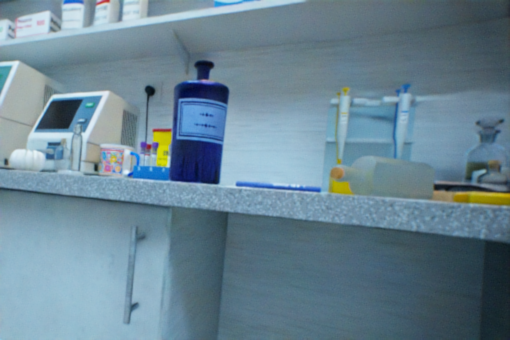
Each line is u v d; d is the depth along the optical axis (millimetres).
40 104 1156
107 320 599
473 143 861
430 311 885
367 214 405
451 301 869
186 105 562
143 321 569
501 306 775
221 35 1028
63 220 648
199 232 761
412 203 387
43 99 1169
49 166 935
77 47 1213
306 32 966
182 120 566
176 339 657
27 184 637
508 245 765
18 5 1555
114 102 989
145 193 531
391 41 940
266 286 1056
